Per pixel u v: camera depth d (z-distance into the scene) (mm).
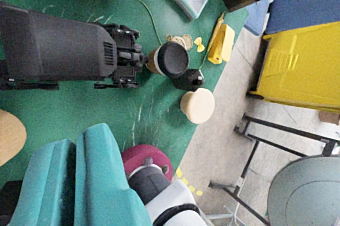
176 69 274
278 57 1578
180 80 345
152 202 246
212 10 419
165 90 392
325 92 1274
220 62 446
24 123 257
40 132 272
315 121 3783
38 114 265
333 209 834
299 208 954
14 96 244
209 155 1761
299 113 3063
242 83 1808
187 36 392
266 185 2932
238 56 1665
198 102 382
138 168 341
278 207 1094
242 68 1748
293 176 1114
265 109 2256
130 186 313
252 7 939
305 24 873
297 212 956
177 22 370
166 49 254
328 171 984
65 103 282
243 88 1841
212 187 1831
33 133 267
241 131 1910
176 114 428
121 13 300
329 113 3658
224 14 445
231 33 423
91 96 303
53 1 245
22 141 250
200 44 413
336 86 1223
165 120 412
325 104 1275
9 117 238
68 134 296
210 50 443
